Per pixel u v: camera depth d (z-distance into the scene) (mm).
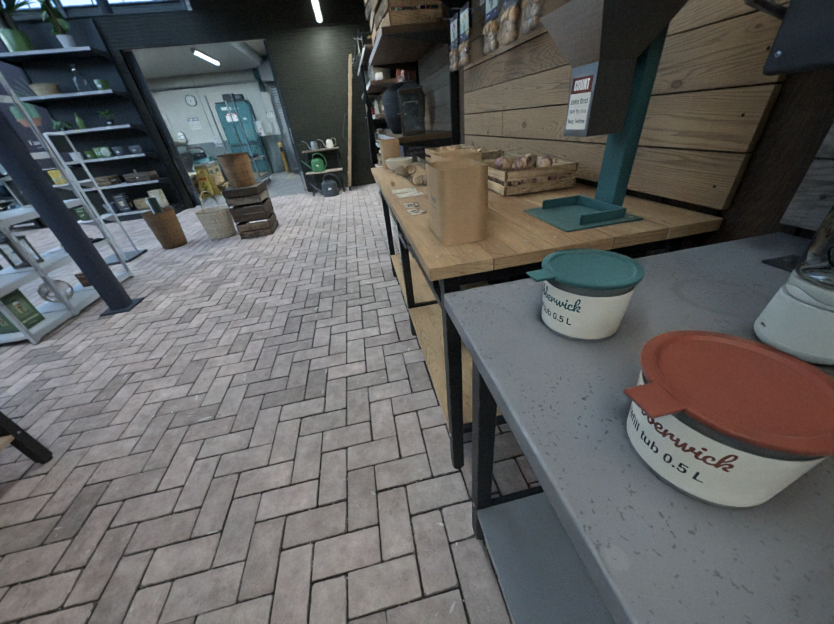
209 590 895
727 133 669
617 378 343
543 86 1243
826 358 316
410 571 887
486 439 666
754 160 650
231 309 2360
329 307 2239
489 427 645
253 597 873
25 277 2197
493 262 663
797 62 339
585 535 223
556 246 673
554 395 331
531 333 425
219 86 9093
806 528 213
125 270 3372
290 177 8962
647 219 762
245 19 5014
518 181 1133
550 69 1208
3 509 1166
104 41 4818
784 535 211
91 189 5388
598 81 641
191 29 4952
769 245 580
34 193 2032
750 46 606
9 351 2147
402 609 820
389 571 892
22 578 966
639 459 264
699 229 723
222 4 4878
